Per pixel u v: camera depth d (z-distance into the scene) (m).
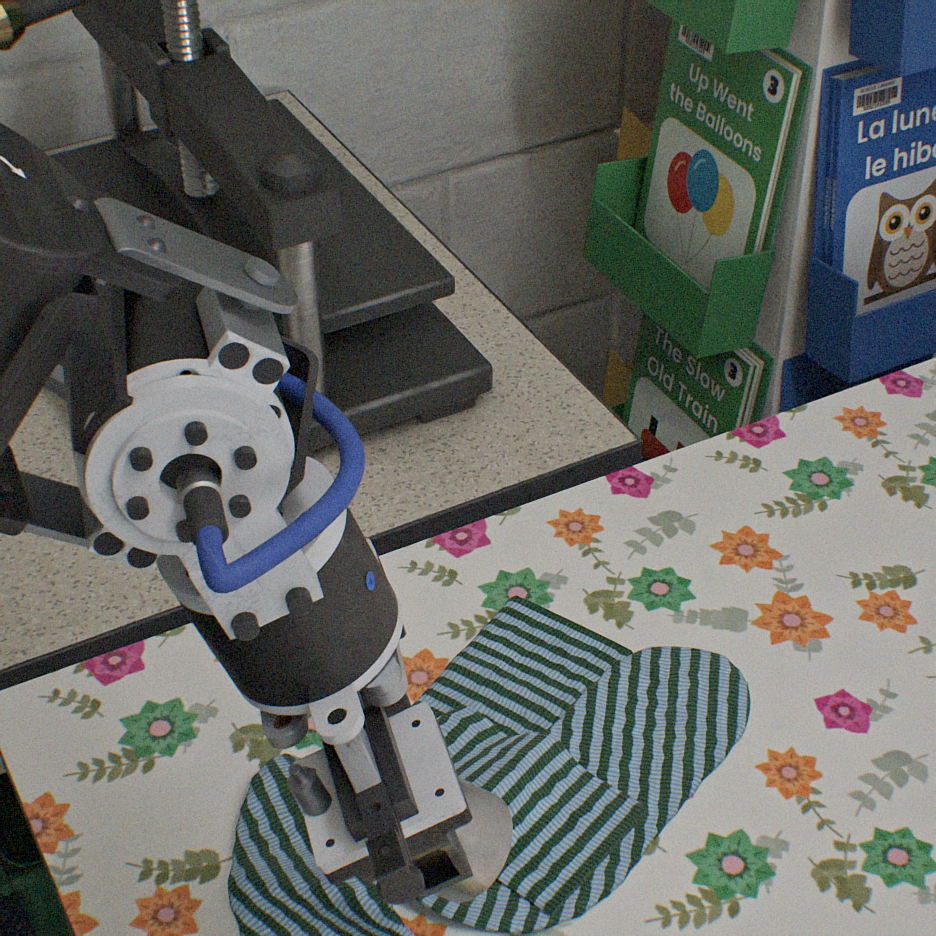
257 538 0.436
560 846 0.748
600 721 0.809
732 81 1.254
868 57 1.132
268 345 0.417
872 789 0.783
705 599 0.883
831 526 0.928
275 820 0.751
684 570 0.900
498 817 0.565
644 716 0.814
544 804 0.762
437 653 0.852
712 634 0.862
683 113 1.317
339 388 1.020
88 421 0.408
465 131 1.550
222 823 0.767
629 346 1.830
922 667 0.844
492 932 0.721
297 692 0.479
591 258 1.403
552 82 1.568
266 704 0.487
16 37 0.894
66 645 0.897
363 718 0.475
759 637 0.861
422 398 1.025
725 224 1.300
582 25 1.547
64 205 0.388
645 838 0.756
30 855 1.558
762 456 0.976
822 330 1.284
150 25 1.038
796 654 0.851
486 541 0.918
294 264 0.927
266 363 0.413
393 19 1.442
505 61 1.527
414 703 0.822
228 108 0.955
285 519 0.467
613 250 1.371
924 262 1.314
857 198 1.245
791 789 0.783
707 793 0.781
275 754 0.799
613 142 1.649
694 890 0.738
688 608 0.877
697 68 1.288
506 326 1.131
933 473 0.964
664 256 1.310
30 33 1.284
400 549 0.913
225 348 0.408
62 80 1.320
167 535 0.424
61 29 1.295
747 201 1.269
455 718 0.797
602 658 0.844
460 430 1.043
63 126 1.343
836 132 1.209
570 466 1.016
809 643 0.857
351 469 0.424
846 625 0.867
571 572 0.899
